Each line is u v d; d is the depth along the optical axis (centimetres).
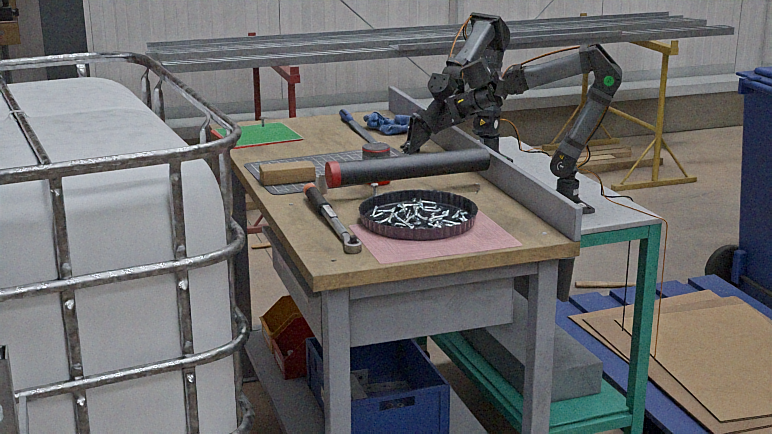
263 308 409.1
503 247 229.4
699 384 316.4
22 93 252.5
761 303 377.3
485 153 266.5
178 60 473.6
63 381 199.7
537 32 530.0
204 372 215.5
